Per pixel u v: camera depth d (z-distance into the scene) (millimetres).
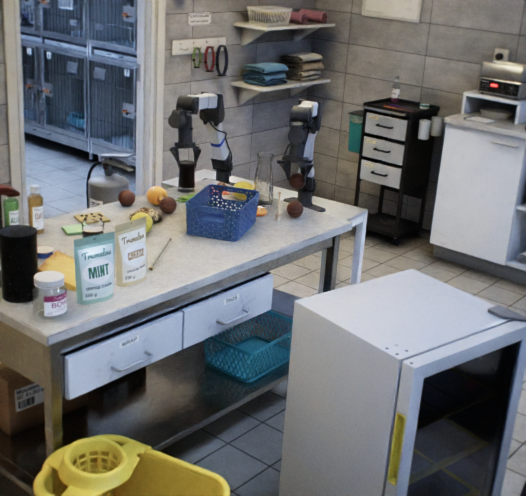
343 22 5697
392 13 5431
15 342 2385
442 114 5386
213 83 5235
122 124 6296
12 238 2245
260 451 3123
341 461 2287
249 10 5193
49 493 2143
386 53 5542
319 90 5955
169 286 2503
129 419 2833
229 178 3923
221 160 3705
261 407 3413
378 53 5580
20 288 2298
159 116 4936
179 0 4826
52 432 2307
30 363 2360
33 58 7364
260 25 5162
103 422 2806
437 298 2407
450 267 5038
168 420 2843
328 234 3075
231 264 2700
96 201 4145
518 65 4862
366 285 2464
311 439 2377
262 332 3430
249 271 2822
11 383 2638
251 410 3387
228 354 3302
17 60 4110
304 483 2440
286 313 3682
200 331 2662
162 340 2530
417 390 2042
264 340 3430
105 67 6508
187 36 4953
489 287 4781
